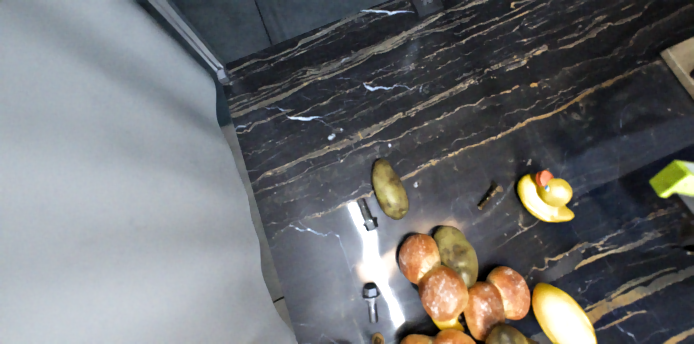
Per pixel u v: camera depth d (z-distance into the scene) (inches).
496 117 21.91
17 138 7.31
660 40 23.13
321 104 22.17
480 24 23.58
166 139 13.44
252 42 60.38
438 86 22.45
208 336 11.69
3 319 5.90
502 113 21.98
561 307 16.34
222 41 60.45
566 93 22.29
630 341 18.80
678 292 19.41
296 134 21.68
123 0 14.02
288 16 61.65
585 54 22.96
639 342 18.80
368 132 21.69
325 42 23.28
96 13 12.28
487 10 23.85
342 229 20.23
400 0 24.08
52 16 10.21
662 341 18.83
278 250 19.95
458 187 20.81
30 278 6.45
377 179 18.99
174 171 12.86
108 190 9.13
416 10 23.38
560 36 23.31
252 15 61.73
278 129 21.76
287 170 21.11
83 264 7.53
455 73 22.68
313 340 18.78
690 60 22.12
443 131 21.69
